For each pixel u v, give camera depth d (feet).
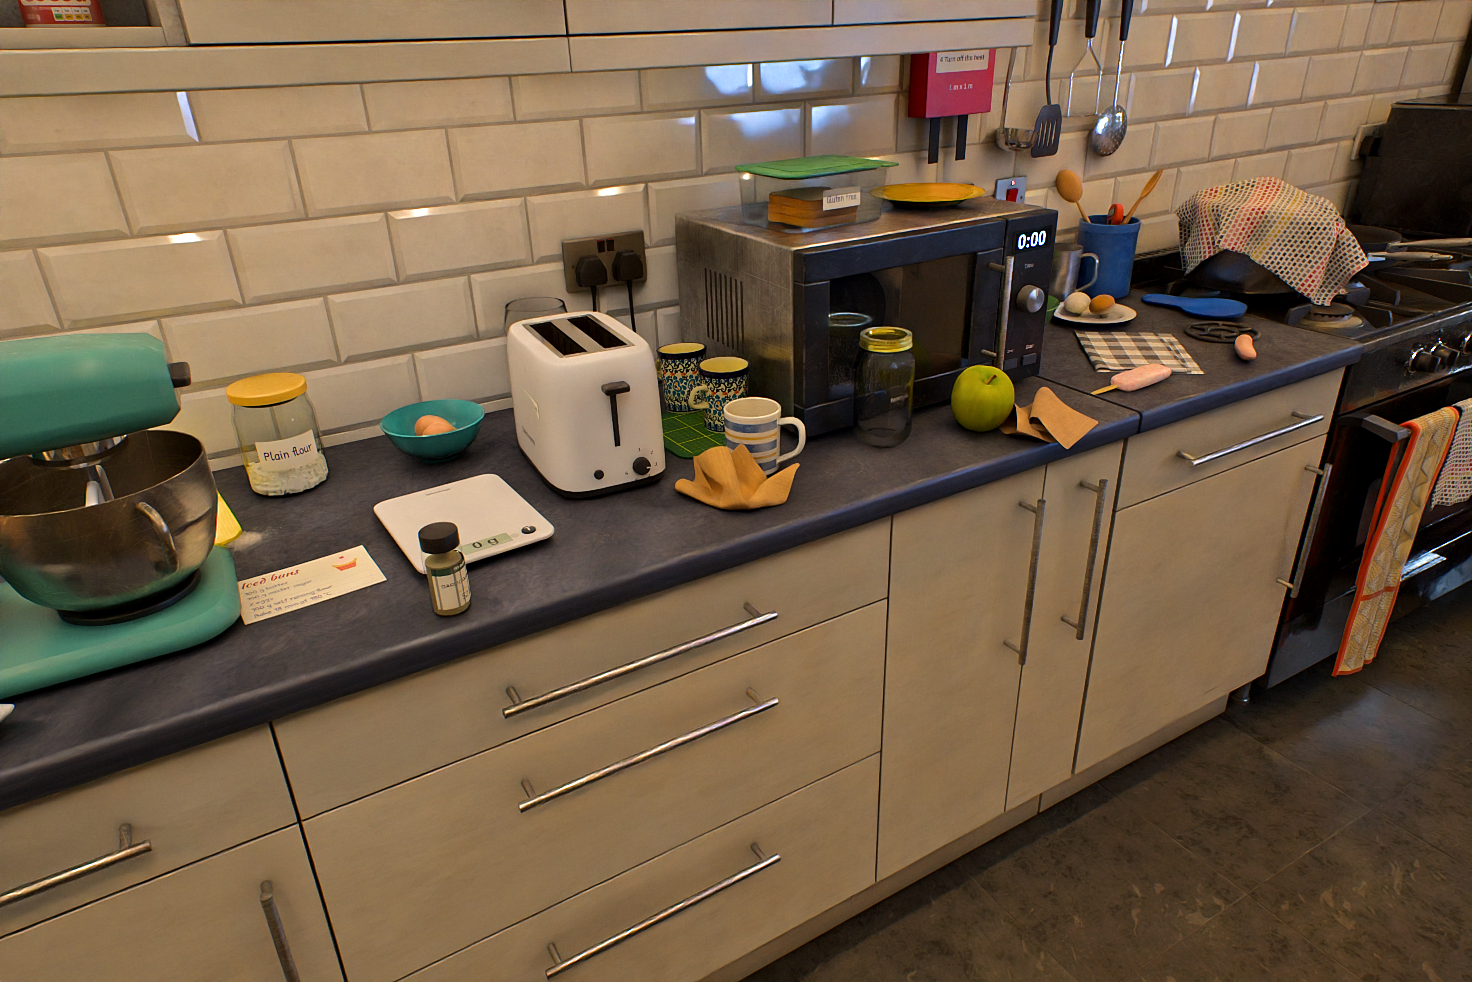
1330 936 5.550
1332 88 8.001
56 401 2.902
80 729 2.903
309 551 3.856
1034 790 5.863
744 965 5.343
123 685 3.093
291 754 3.238
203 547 3.293
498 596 3.499
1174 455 5.319
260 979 3.500
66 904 3.036
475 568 3.689
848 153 5.811
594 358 4.002
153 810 3.067
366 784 3.430
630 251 5.234
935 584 4.665
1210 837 6.216
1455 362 6.306
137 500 3.004
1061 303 6.605
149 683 3.097
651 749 3.912
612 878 4.253
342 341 4.703
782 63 5.368
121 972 3.214
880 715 4.817
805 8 4.202
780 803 4.662
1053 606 5.253
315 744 3.270
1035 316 5.148
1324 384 5.861
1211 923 5.640
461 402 4.818
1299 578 6.338
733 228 4.769
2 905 2.796
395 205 4.606
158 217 4.137
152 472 3.556
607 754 3.968
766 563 4.039
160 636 3.159
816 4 4.222
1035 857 6.102
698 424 4.930
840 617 4.399
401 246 4.679
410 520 3.945
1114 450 5.017
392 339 4.817
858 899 5.690
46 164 3.889
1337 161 8.421
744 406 4.434
